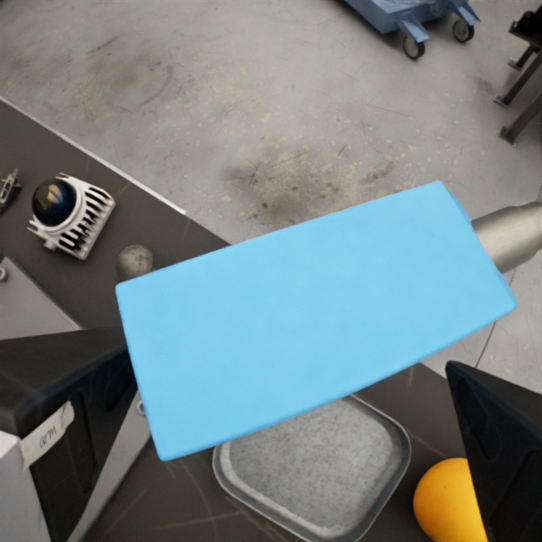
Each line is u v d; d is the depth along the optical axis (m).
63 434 0.051
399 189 1.190
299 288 0.059
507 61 1.368
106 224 0.320
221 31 1.453
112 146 1.293
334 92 1.319
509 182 1.186
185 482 0.255
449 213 0.066
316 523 0.239
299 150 1.247
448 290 0.059
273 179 1.218
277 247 0.062
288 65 1.370
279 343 0.055
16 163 0.348
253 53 1.399
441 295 0.059
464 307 0.058
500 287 0.060
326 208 1.180
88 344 0.070
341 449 0.255
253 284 0.059
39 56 1.499
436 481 0.208
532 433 0.052
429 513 0.198
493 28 1.435
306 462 0.254
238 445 0.260
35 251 0.316
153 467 0.258
